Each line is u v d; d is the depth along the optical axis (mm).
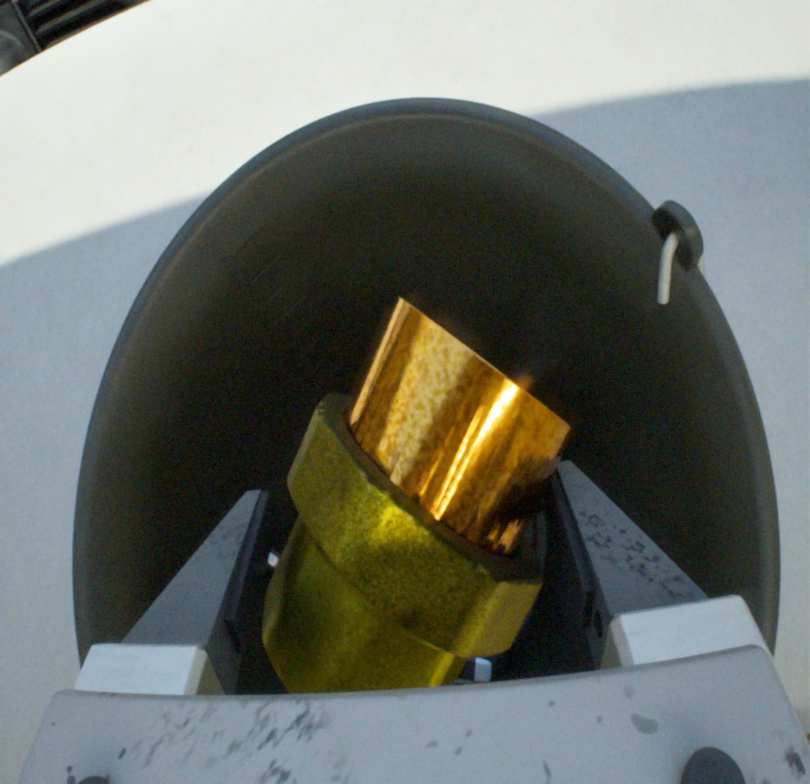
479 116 218
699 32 469
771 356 406
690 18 473
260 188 232
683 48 468
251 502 106
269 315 281
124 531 222
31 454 486
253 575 96
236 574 93
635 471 252
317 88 514
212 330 252
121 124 545
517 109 479
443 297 324
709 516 194
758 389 403
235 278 247
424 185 242
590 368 270
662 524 227
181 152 524
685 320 197
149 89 548
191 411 258
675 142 452
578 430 313
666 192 444
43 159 555
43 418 491
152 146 532
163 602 86
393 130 227
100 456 217
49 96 574
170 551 248
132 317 224
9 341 516
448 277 304
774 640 166
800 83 445
